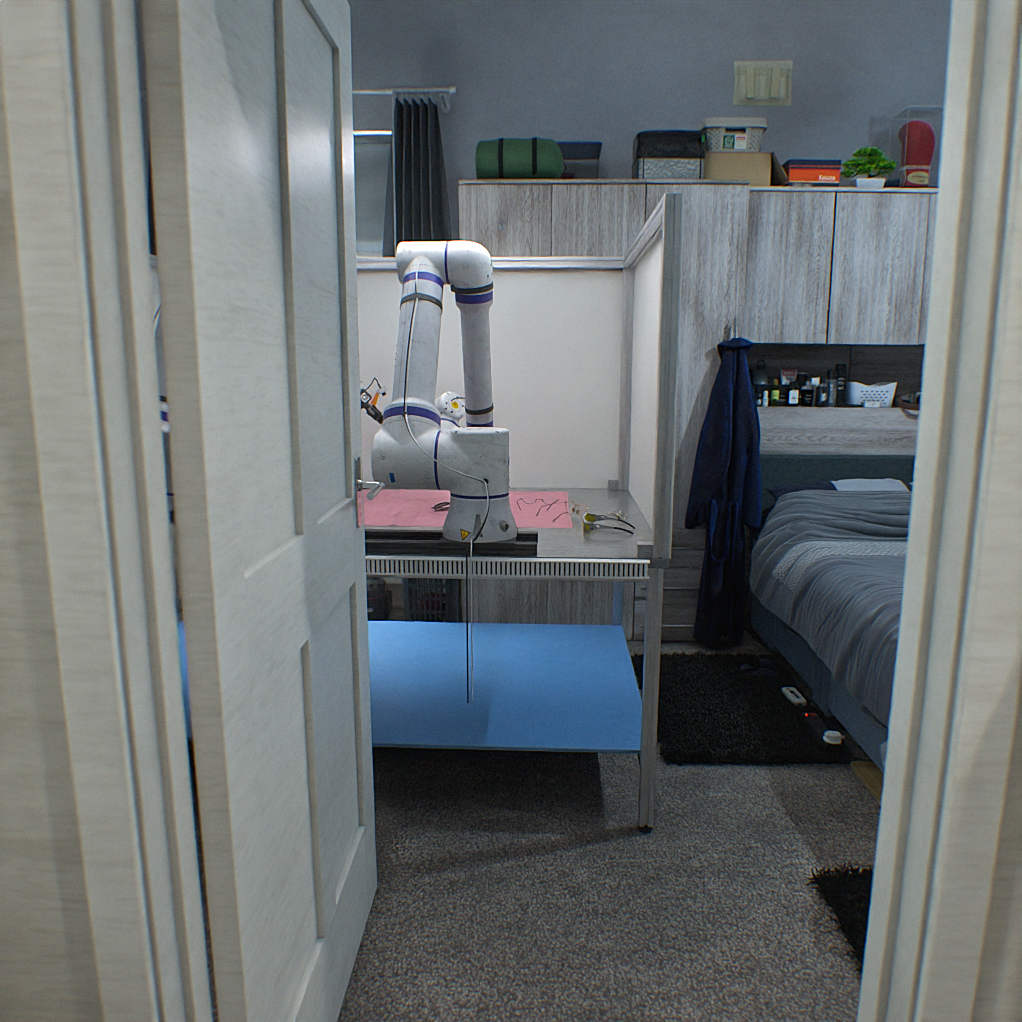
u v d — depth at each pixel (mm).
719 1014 1559
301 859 1339
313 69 1375
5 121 722
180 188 848
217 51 954
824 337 3558
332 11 1445
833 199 3451
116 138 768
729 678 3196
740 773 2503
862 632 2325
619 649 2952
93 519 775
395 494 3013
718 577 3475
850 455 3713
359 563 1726
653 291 2394
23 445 777
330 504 1528
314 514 1366
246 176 1060
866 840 2141
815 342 3563
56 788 844
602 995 1609
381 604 3868
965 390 776
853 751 2643
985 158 738
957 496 790
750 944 1753
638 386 2799
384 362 3129
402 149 3691
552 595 3670
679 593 3655
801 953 1723
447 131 3805
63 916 873
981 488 757
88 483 768
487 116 3789
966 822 813
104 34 751
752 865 2036
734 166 3458
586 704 2471
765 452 3770
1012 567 763
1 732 834
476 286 2265
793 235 3482
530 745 2203
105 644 798
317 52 1399
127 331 802
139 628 841
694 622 3678
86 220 737
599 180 3326
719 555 3466
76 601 791
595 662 2822
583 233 3378
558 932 1793
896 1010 902
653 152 3358
